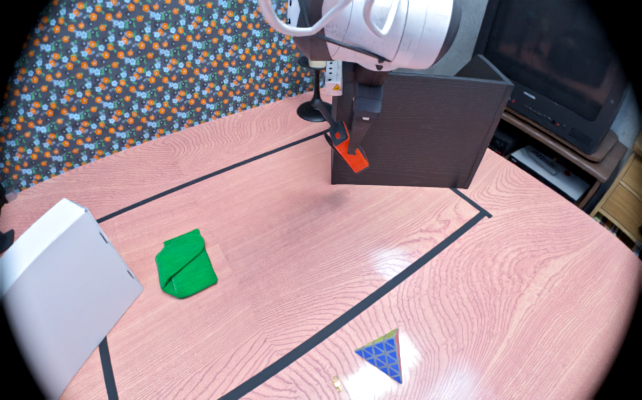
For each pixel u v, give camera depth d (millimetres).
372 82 443
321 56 297
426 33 269
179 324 519
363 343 507
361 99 445
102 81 743
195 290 554
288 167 845
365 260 629
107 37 690
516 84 1174
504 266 623
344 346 503
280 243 655
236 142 926
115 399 420
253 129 982
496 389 449
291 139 946
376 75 432
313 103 1037
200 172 819
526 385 450
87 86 726
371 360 478
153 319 522
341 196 766
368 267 617
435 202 759
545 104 1099
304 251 641
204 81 922
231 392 445
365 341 510
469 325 530
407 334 519
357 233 680
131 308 534
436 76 594
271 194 764
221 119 1024
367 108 445
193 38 825
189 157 867
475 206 752
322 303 558
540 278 601
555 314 541
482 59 694
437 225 704
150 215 702
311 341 508
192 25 802
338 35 271
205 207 726
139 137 898
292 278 594
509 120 1258
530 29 1039
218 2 805
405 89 612
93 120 785
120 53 732
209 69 908
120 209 712
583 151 1039
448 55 1994
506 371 469
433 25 265
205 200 743
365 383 461
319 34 257
